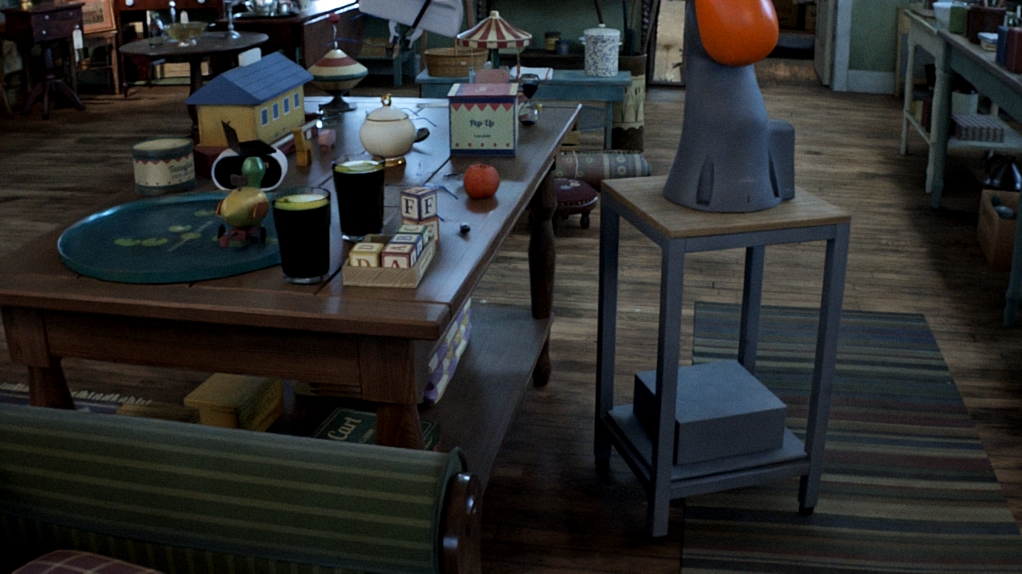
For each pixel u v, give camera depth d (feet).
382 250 5.080
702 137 6.852
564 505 7.832
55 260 5.432
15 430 4.299
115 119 21.450
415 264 5.027
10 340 5.315
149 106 22.652
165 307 4.852
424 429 6.941
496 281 12.245
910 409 9.090
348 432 6.904
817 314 11.179
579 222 14.312
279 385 7.693
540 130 8.113
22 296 5.002
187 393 9.587
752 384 7.771
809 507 7.564
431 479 3.970
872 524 7.431
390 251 4.999
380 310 4.741
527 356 8.728
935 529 7.324
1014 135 16.023
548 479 8.184
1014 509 7.531
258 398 7.397
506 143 7.298
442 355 7.913
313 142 7.839
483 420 7.699
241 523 4.033
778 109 21.522
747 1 6.363
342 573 4.089
